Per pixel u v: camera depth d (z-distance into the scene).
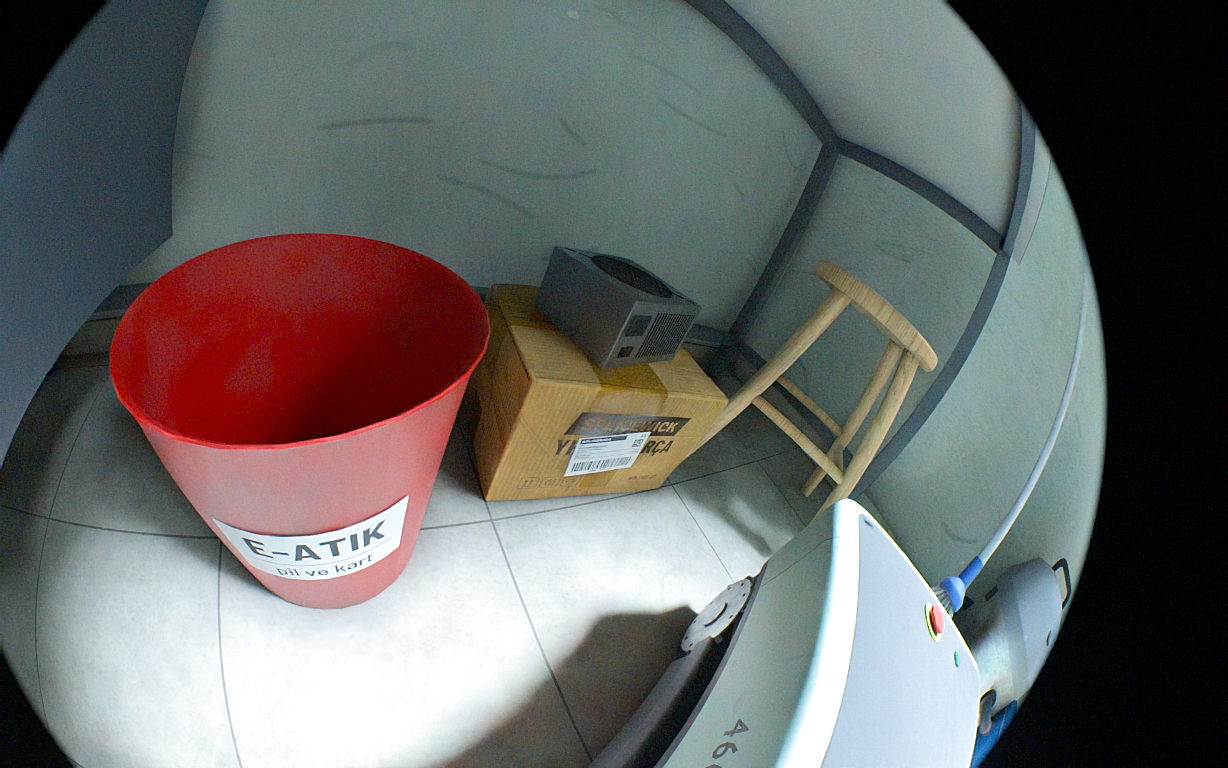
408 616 0.311
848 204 0.656
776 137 0.560
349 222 0.469
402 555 0.296
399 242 0.525
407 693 0.250
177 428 0.192
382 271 0.303
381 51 0.302
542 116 0.450
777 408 0.957
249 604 0.250
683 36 0.369
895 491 0.593
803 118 0.526
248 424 0.316
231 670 0.191
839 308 0.409
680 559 0.466
